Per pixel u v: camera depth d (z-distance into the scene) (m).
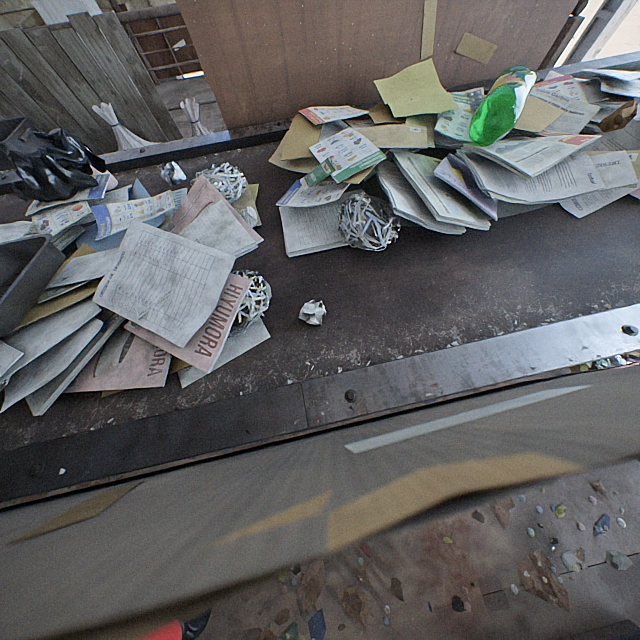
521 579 0.852
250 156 0.818
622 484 0.956
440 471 0.099
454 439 0.145
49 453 0.376
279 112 0.847
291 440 0.399
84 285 0.495
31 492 0.352
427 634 0.808
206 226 0.505
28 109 1.540
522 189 0.521
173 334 0.385
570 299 0.471
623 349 0.384
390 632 0.817
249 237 0.463
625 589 0.823
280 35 0.679
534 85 0.719
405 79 0.705
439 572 0.877
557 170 0.520
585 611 0.806
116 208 0.556
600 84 0.673
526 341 0.404
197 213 0.563
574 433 0.106
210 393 0.436
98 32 1.325
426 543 0.917
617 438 0.090
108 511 0.177
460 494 0.084
